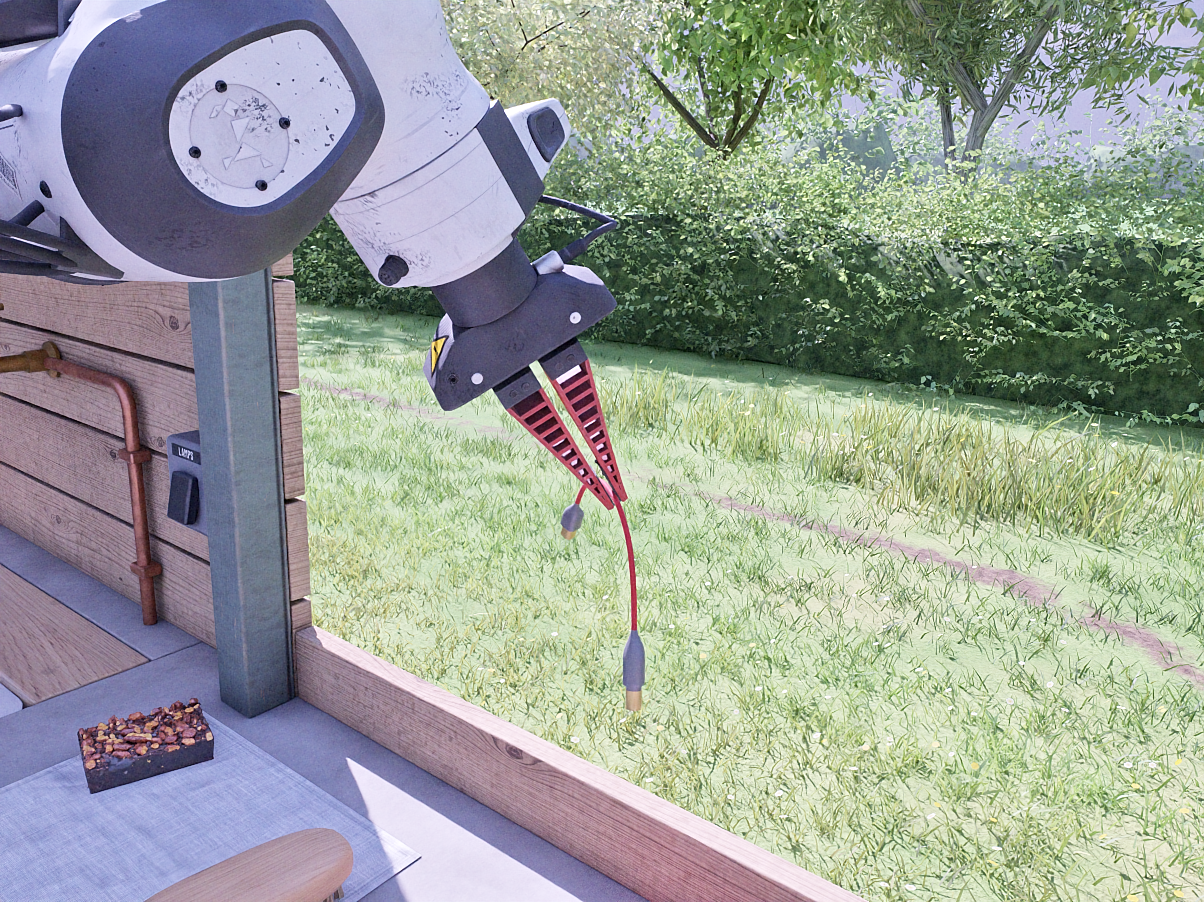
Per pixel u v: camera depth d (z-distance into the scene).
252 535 0.810
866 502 5.411
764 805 2.688
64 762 0.771
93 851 0.671
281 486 0.825
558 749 0.702
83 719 0.836
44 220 0.329
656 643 3.564
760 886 0.584
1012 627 3.890
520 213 0.408
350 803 0.737
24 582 1.109
